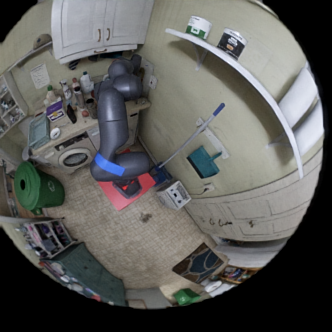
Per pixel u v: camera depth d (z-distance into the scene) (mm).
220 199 740
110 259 762
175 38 546
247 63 291
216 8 198
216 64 441
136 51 963
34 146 582
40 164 1243
